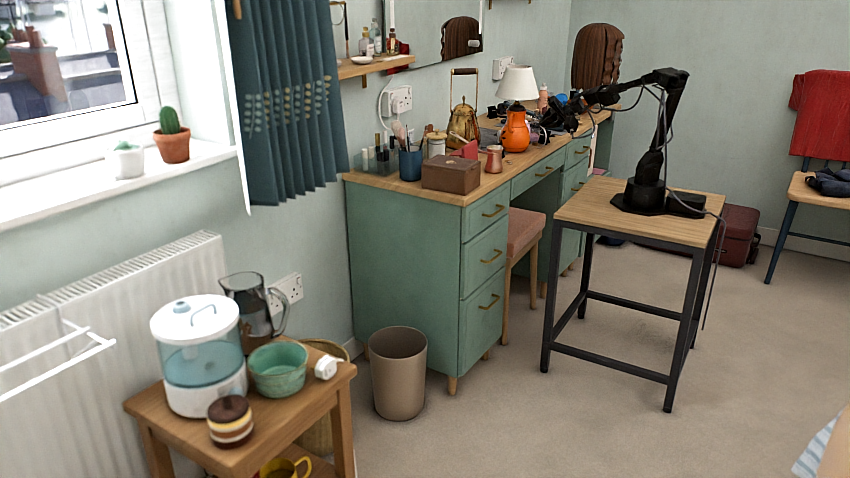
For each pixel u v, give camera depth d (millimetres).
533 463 1892
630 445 1958
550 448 1949
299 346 1467
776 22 2930
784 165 3126
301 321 2081
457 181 1836
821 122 2888
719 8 3038
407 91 2235
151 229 1515
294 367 1490
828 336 2509
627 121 3478
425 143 2366
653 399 2160
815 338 2496
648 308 2465
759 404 2133
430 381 2260
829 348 2433
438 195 1868
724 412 2097
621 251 3242
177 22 1598
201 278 1549
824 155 2904
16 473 1268
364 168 2053
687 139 3337
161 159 1554
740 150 3212
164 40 1625
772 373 2290
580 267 3079
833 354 2396
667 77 1866
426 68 2365
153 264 1421
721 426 2035
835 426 1248
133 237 1479
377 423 2059
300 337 2096
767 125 3104
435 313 2065
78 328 1227
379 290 2174
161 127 1497
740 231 2980
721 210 2138
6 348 1188
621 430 2021
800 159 3077
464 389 2217
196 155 1584
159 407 1379
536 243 2571
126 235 1462
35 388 1255
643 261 3134
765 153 3153
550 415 2089
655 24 3221
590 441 1976
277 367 1492
